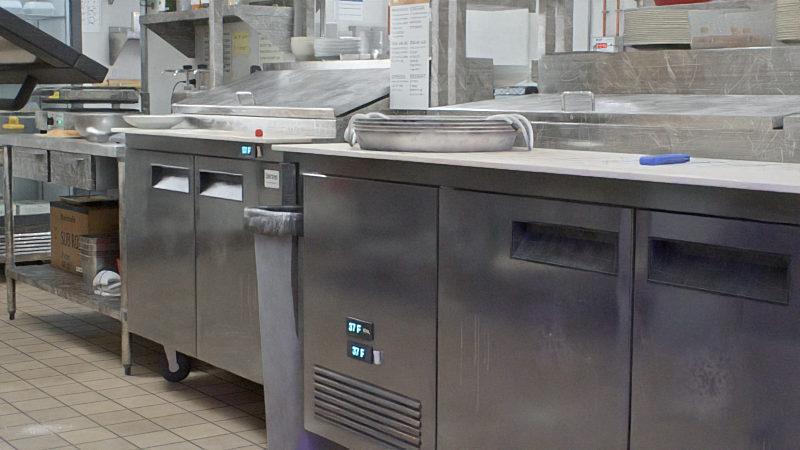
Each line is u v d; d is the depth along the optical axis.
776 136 2.466
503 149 2.876
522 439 2.554
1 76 1.678
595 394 2.368
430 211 2.771
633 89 3.359
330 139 3.692
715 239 2.105
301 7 5.037
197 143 4.068
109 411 4.236
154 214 4.375
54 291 5.357
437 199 2.750
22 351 5.204
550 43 3.839
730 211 2.080
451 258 2.717
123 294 4.738
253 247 3.783
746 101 2.832
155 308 4.415
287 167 3.623
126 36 7.715
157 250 4.372
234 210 3.872
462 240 2.681
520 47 9.949
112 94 5.716
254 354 3.818
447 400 2.759
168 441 3.876
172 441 3.877
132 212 4.535
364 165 2.987
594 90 3.482
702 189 2.127
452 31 3.532
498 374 2.606
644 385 2.261
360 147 2.939
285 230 3.321
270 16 4.981
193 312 4.159
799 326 1.974
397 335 2.906
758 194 2.030
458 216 2.688
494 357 2.614
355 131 2.930
